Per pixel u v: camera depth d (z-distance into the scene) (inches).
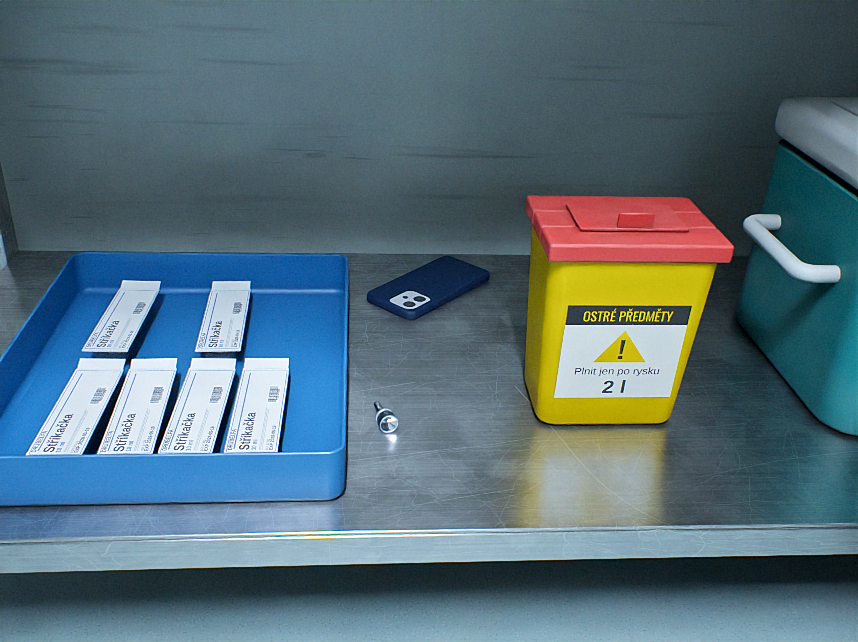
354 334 35.56
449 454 28.79
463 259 42.52
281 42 39.90
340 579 34.35
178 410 28.61
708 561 36.12
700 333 36.90
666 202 29.99
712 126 43.42
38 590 33.25
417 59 40.72
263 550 25.45
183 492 25.76
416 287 38.68
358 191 43.72
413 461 28.39
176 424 27.93
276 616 32.59
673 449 29.58
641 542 26.42
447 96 41.68
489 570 35.12
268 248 44.89
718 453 29.49
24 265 39.86
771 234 32.34
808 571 35.88
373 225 44.69
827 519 26.77
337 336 35.13
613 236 27.12
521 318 37.40
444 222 44.90
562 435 30.01
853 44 41.92
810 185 31.76
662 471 28.49
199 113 41.22
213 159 42.36
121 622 32.06
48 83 40.05
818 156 31.30
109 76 40.09
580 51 41.10
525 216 45.07
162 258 37.18
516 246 45.88
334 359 33.55
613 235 27.19
